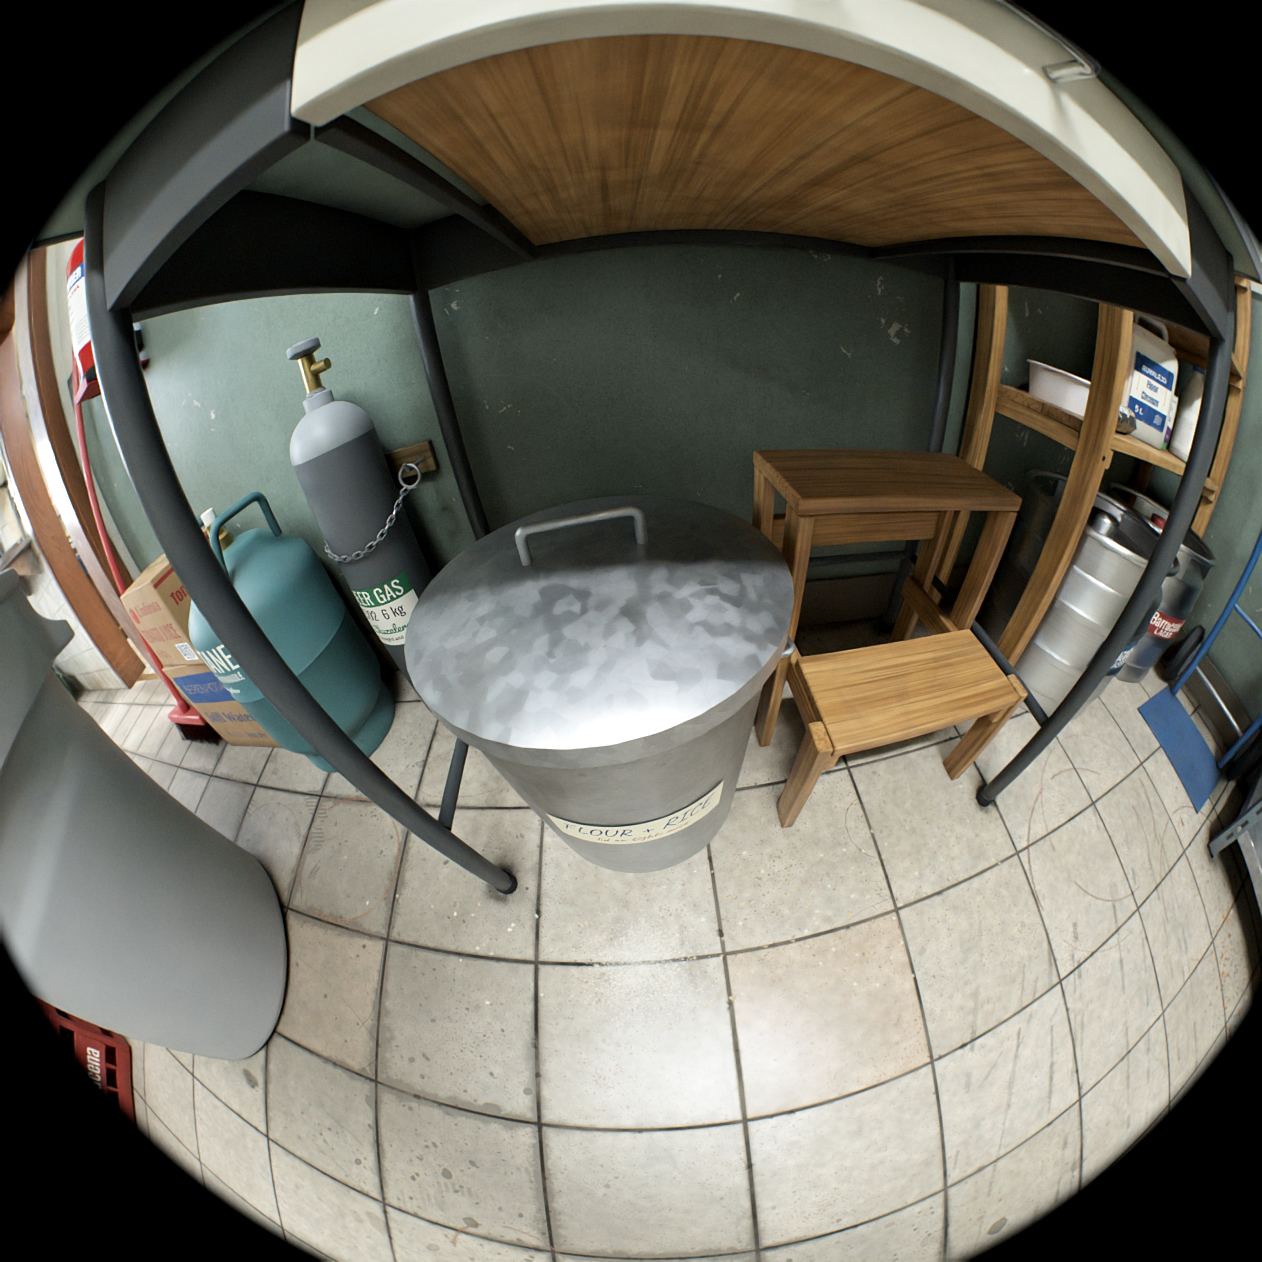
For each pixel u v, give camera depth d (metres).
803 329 0.481
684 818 0.377
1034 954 0.264
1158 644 0.442
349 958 0.373
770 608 0.292
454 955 0.407
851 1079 0.230
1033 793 0.461
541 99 0.071
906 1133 0.133
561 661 0.260
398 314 0.417
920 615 0.594
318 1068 0.203
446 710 0.252
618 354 0.505
